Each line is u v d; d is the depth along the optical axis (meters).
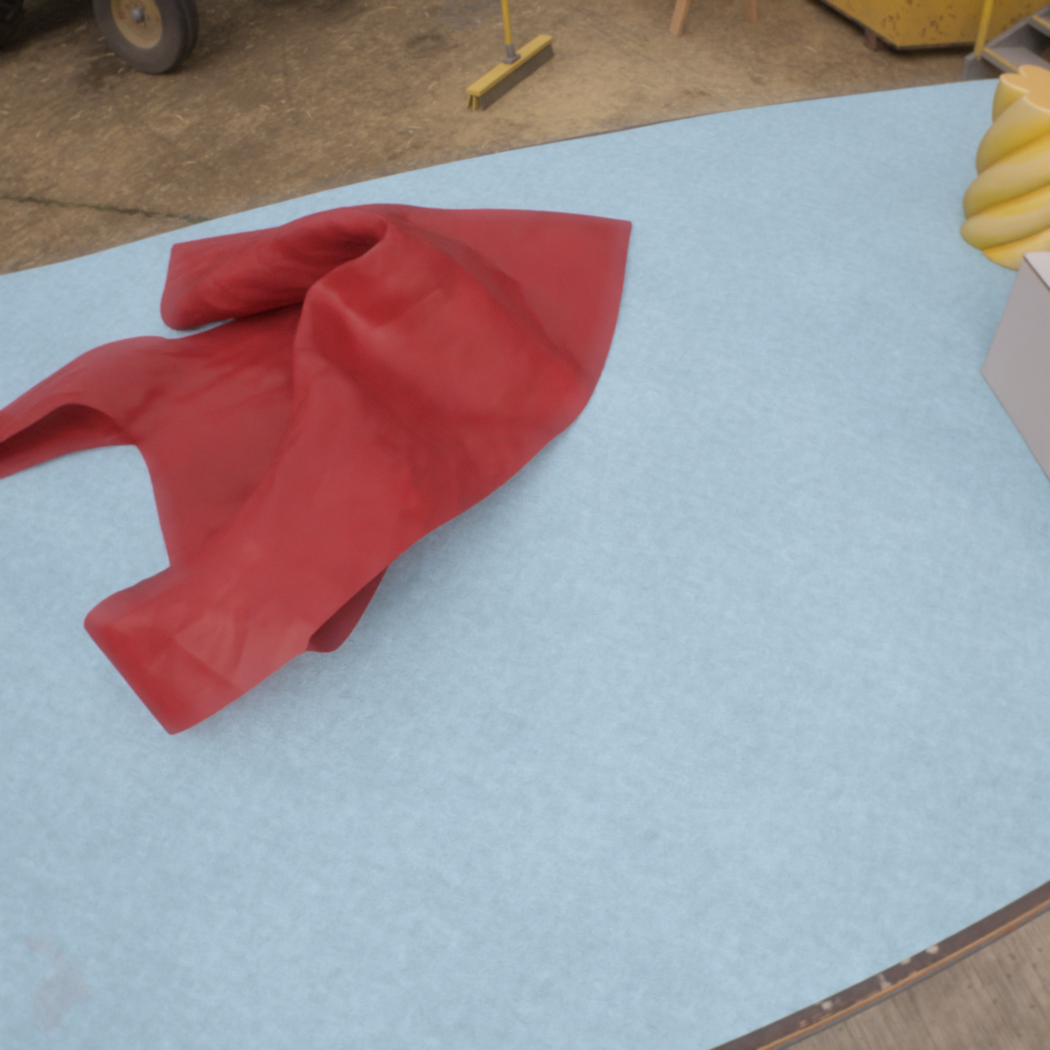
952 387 0.442
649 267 0.506
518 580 0.380
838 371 0.451
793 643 0.357
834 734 0.333
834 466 0.412
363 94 3.666
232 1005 0.279
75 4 4.784
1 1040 0.261
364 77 3.770
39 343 0.484
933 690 0.342
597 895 0.300
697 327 0.473
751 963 0.284
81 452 0.433
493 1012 0.278
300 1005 0.279
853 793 0.318
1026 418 0.414
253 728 0.342
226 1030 0.274
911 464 0.412
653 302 0.487
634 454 0.420
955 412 0.432
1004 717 0.333
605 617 0.368
